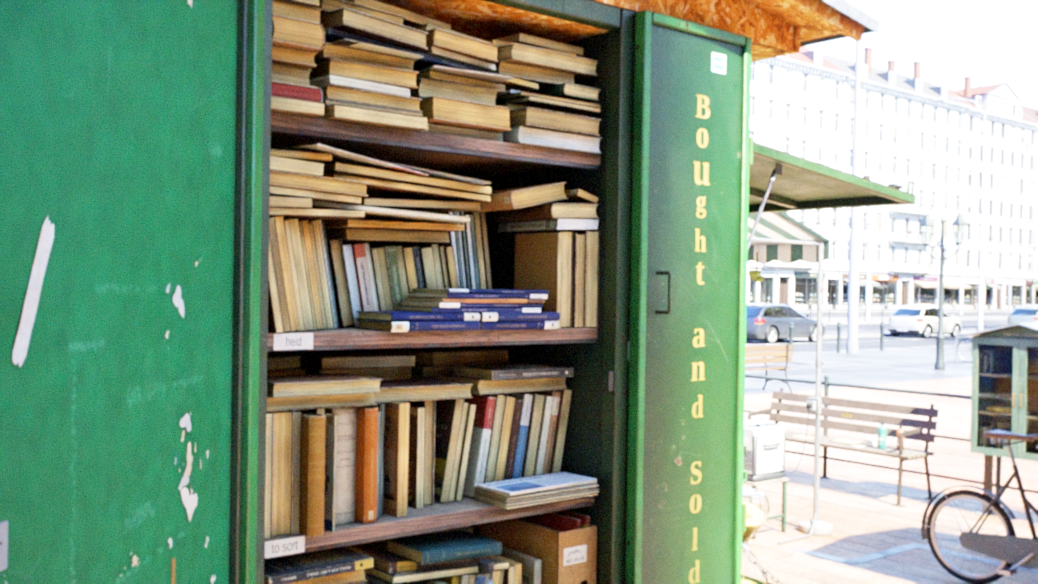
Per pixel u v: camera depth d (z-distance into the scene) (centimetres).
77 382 96.6
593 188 210.6
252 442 148.1
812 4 222.3
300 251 171.6
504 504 191.2
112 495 105.1
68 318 94.5
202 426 133.1
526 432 208.1
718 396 220.9
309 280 174.0
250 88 146.4
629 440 205.9
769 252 825.5
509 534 214.1
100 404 101.8
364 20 171.6
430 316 180.9
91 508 100.1
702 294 217.1
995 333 843.4
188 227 126.5
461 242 204.9
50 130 90.4
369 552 192.8
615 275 205.0
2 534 74.9
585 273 206.3
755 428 760.3
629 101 206.0
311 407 170.5
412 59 181.1
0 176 82.2
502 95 199.2
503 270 233.9
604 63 208.3
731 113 222.1
